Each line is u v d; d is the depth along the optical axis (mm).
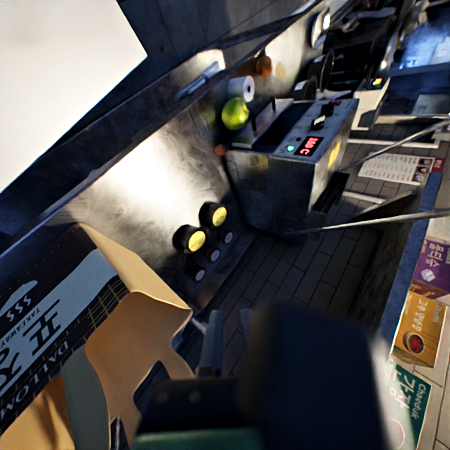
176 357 289
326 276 677
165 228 492
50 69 212
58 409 284
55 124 233
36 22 193
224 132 520
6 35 183
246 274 782
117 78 263
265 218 704
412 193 536
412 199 545
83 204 322
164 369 665
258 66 502
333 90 2489
